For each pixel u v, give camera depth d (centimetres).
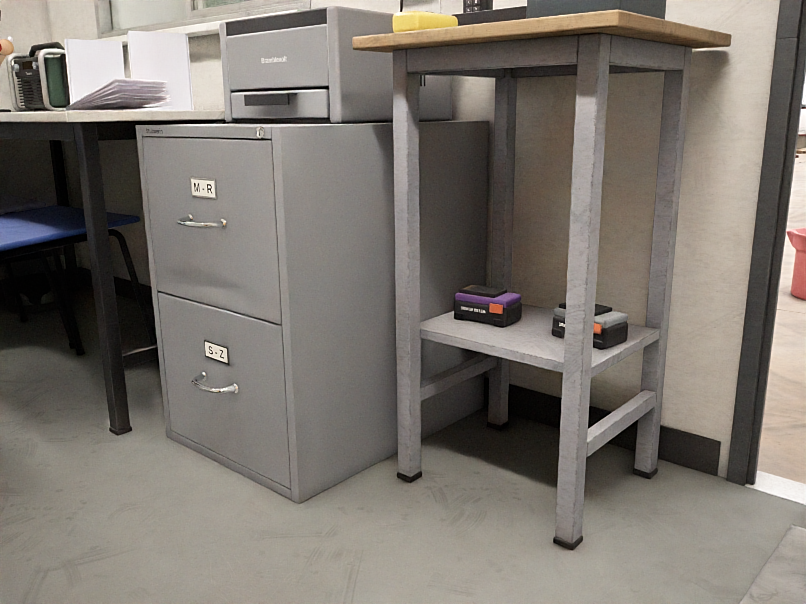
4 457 160.6
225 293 142.3
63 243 176.4
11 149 295.6
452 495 142.7
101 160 292.5
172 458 159.3
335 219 135.3
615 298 156.6
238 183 132.6
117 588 115.7
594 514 135.5
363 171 138.9
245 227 133.8
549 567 119.9
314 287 134.0
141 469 154.5
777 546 125.0
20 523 134.5
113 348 166.6
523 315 150.5
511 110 154.0
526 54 111.6
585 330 114.9
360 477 150.1
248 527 132.4
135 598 113.3
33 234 172.6
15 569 120.9
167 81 202.1
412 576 117.9
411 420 144.6
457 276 167.4
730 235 138.4
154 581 117.4
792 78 125.4
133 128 161.9
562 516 124.4
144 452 162.3
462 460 157.0
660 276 138.2
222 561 122.4
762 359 138.9
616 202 152.1
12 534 131.0
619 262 154.4
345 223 137.5
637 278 152.4
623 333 130.5
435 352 165.7
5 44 199.2
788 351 225.9
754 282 136.1
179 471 153.5
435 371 166.8
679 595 112.6
